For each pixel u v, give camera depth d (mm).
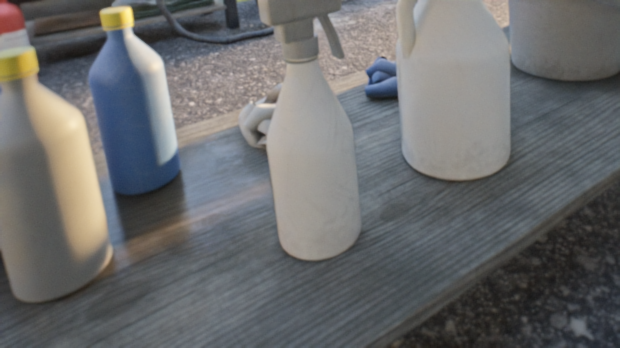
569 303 659
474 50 550
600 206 851
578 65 844
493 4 2389
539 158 623
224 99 1446
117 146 586
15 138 413
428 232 501
